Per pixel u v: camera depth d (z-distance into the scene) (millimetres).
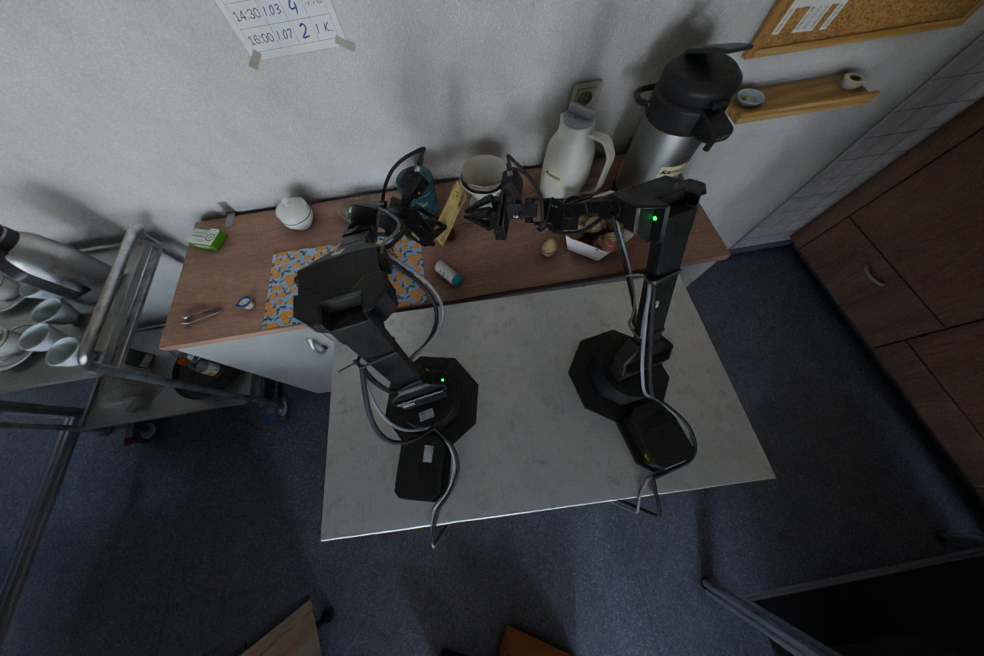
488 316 773
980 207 1100
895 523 1275
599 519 1339
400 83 754
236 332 834
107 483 1515
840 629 987
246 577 1325
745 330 1649
